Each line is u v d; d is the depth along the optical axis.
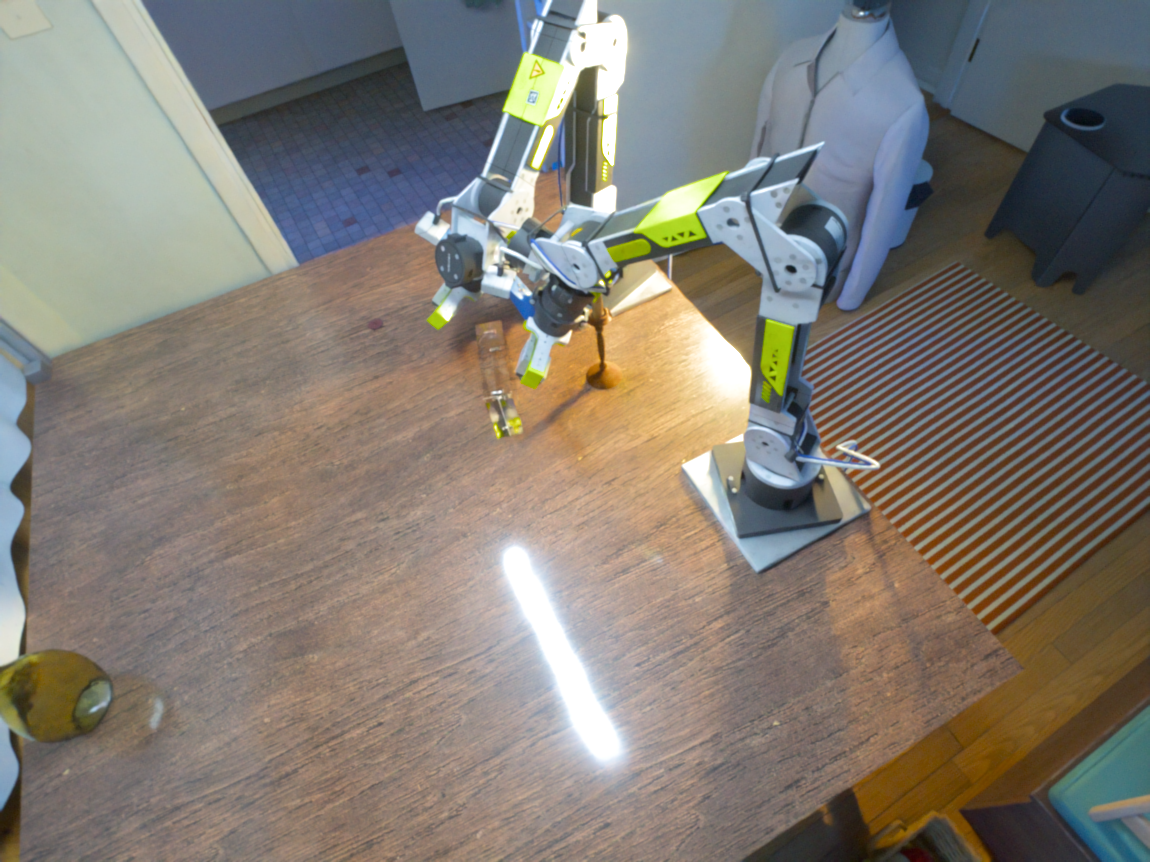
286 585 0.838
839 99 1.591
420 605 0.807
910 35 2.822
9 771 0.721
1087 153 1.817
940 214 2.353
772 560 0.792
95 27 1.159
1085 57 2.189
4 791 0.712
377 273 1.193
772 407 0.677
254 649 0.791
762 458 0.758
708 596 0.783
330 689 0.755
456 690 0.743
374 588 0.825
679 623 0.767
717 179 0.565
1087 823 0.888
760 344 0.614
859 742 0.678
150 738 0.740
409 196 2.697
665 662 0.742
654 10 1.612
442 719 0.725
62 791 0.714
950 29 2.655
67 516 0.930
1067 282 2.104
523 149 0.787
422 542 0.858
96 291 1.480
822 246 0.507
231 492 0.931
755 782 0.664
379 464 0.938
